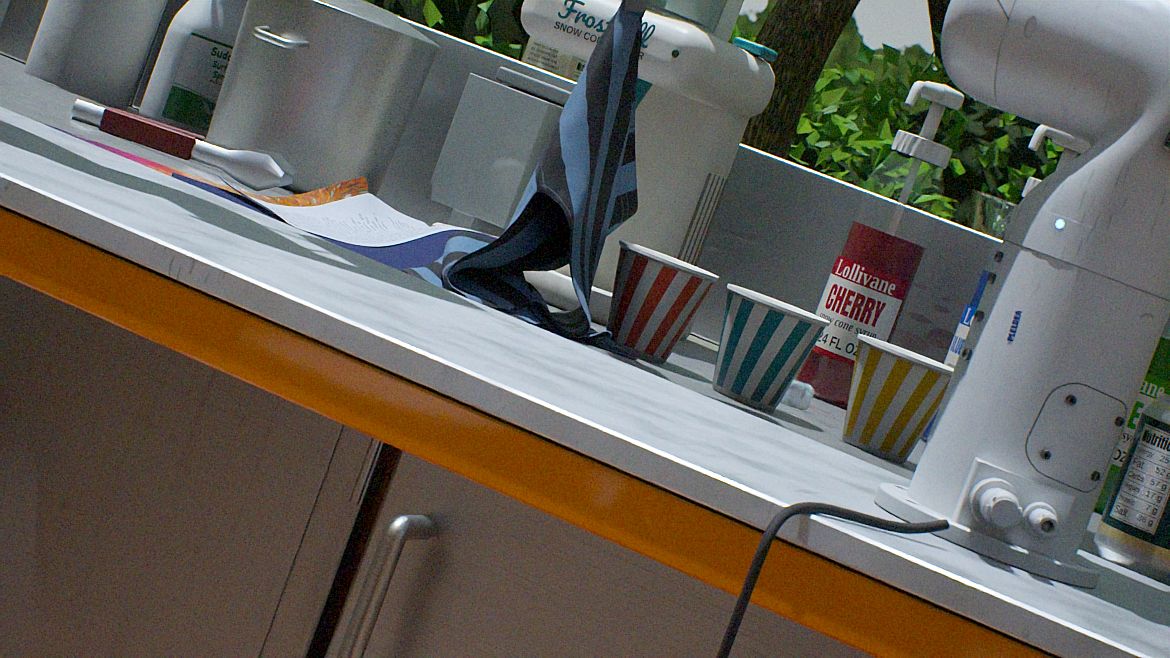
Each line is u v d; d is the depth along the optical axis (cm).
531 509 200.6
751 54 247.7
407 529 199.5
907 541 136.8
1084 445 144.5
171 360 213.6
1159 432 188.6
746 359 209.9
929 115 243.3
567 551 199.2
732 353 210.5
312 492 207.8
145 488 213.6
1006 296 145.6
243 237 165.8
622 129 216.5
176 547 212.1
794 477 146.8
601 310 234.3
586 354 173.1
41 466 217.5
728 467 139.9
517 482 138.8
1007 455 144.2
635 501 136.5
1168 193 143.1
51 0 281.4
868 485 157.2
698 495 135.1
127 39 280.2
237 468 210.5
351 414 142.3
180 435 212.7
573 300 234.2
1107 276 143.3
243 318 145.0
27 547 217.4
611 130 215.1
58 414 217.3
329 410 142.8
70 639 215.2
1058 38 144.9
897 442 208.0
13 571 217.8
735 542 134.5
